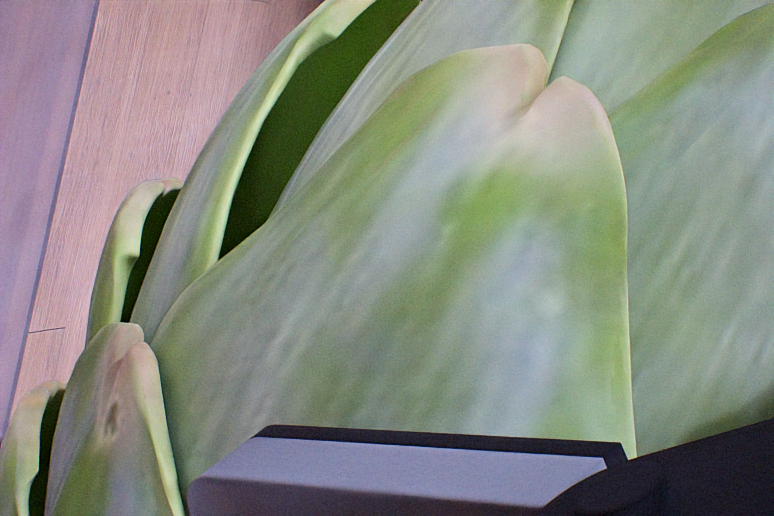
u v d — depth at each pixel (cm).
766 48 14.5
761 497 9.8
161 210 19.3
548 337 14.0
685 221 14.4
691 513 9.9
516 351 14.0
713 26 15.1
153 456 15.6
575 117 14.2
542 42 15.2
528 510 11.0
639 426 14.5
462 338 14.1
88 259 201.4
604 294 14.0
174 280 16.8
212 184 16.9
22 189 43.8
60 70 44.0
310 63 18.6
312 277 15.0
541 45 15.2
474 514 11.4
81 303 202.4
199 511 13.8
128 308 19.3
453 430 14.2
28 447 18.3
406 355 14.3
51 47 43.4
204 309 15.9
